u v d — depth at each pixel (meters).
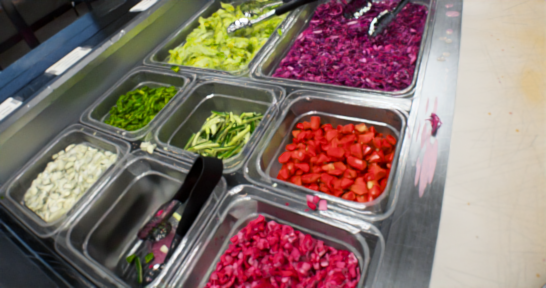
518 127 0.269
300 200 0.346
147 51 0.719
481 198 0.232
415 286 0.211
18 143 0.509
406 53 0.507
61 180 0.495
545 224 0.203
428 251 0.226
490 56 0.347
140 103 0.608
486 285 0.187
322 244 0.328
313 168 0.428
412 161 0.289
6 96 0.584
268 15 0.701
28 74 0.637
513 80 0.311
